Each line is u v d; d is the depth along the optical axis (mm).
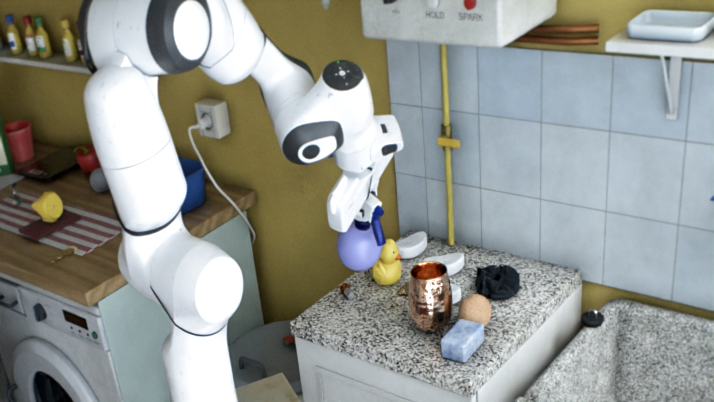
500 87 1894
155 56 1226
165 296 1388
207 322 1372
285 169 2436
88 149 2824
